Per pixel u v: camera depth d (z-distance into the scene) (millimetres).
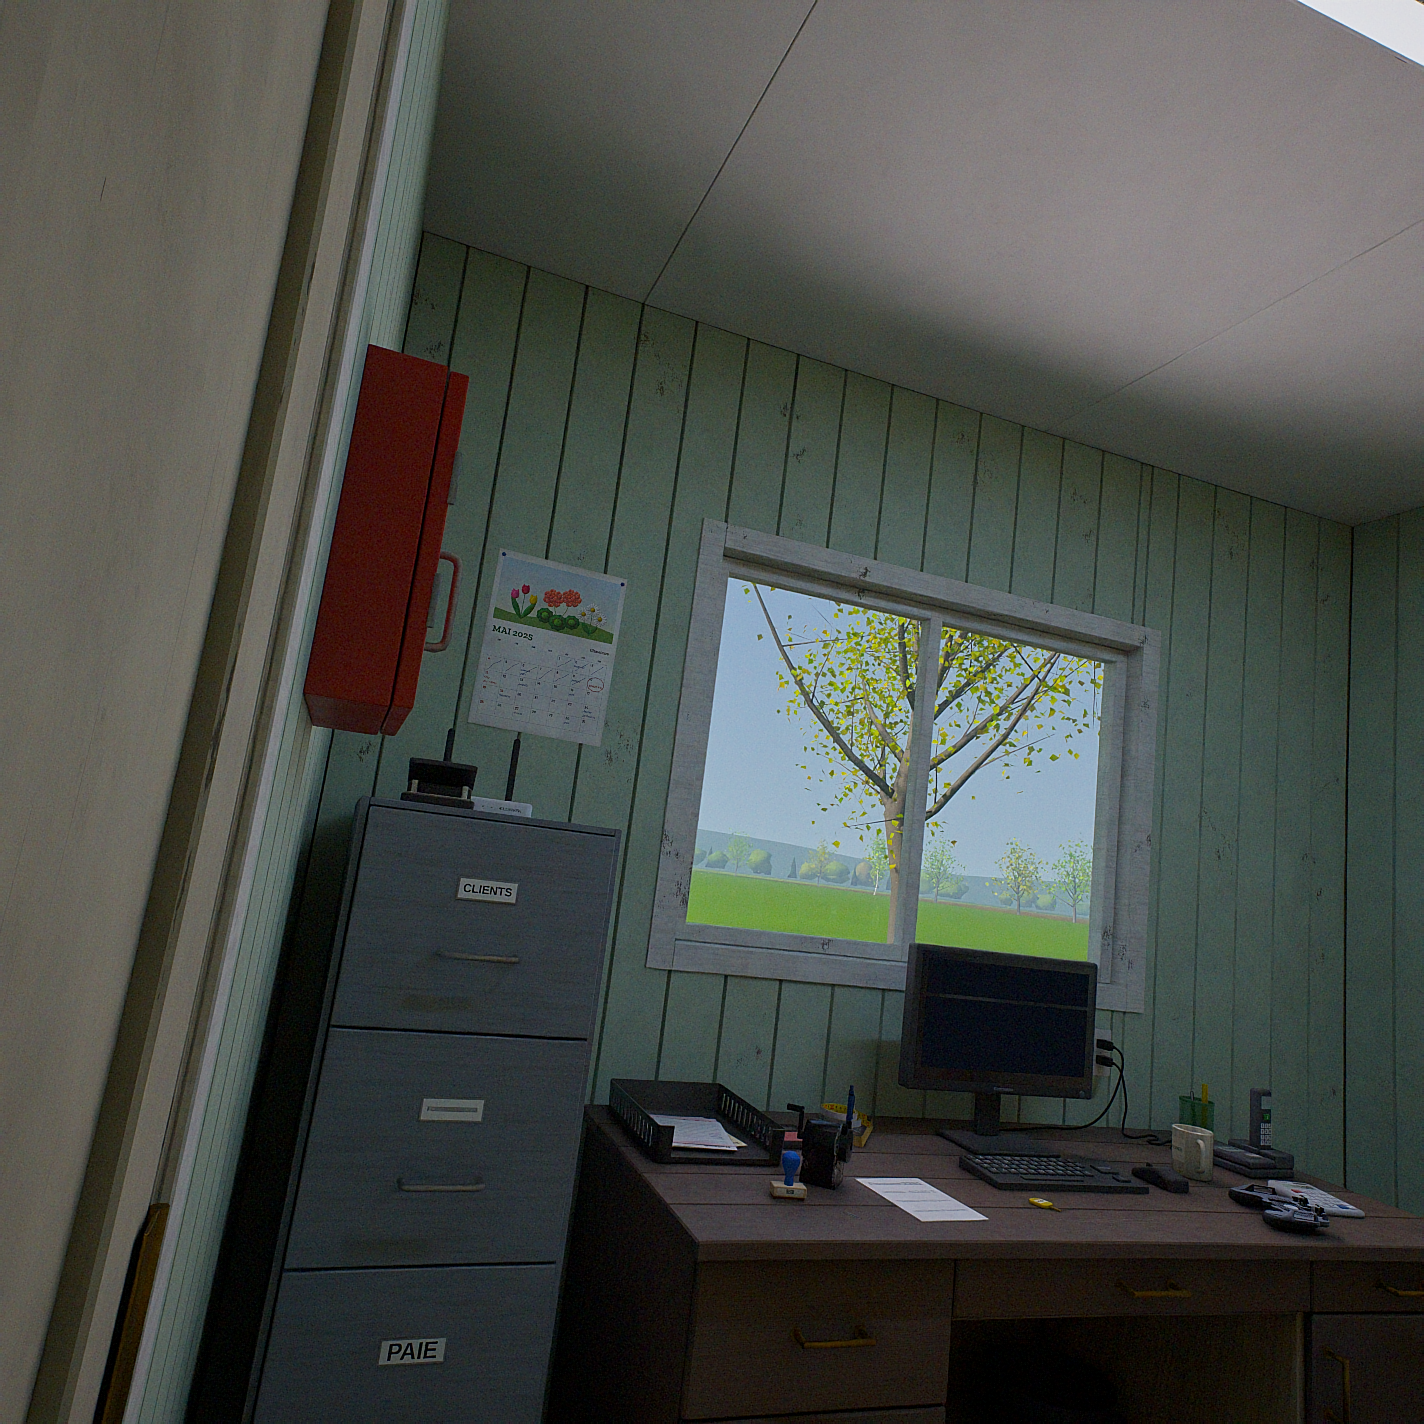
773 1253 1451
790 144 1804
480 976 1443
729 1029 2247
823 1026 2329
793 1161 1650
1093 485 2800
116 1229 367
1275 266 1981
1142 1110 2623
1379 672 2982
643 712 2271
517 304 2257
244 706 444
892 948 2471
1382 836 2890
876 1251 1508
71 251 178
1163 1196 1975
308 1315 1322
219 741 386
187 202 250
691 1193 1613
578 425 2277
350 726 1054
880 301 2241
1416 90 1558
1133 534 2832
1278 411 2513
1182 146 1708
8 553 173
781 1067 2281
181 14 221
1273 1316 1879
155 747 328
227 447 360
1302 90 1577
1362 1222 1999
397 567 860
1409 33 1388
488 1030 1439
